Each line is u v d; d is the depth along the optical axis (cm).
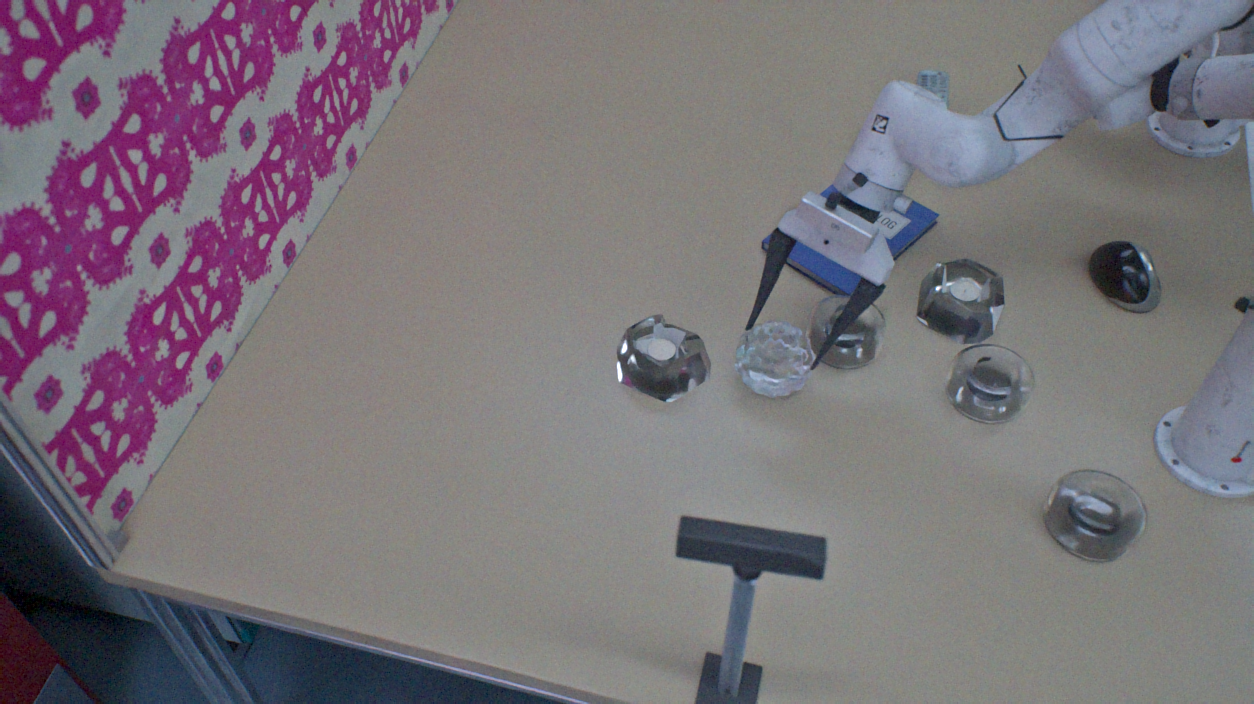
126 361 124.3
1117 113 146.0
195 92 126.9
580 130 174.9
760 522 129.5
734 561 93.8
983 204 163.3
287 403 141.0
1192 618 122.2
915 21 192.0
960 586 124.4
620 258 157.0
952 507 130.8
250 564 126.6
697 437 137.2
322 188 160.6
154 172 122.4
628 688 117.0
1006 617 122.1
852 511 130.5
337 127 161.5
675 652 119.5
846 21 192.4
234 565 126.6
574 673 118.1
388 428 138.4
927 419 138.9
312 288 153.6
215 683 150.7
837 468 134.3
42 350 111.1
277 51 141.9
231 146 135.9
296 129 150.2
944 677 117.9
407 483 133.2
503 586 124.5
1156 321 148.8
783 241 134.1
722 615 122.2
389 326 149.1
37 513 167.3
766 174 168.0
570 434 137.6
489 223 161.7
